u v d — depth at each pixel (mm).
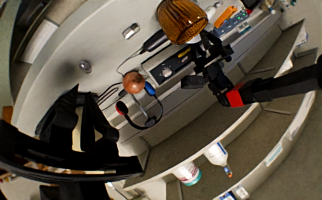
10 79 125
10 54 131
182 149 436
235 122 366
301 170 344
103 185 58
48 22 203
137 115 615
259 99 172
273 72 418
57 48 93
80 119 203
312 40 657
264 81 176
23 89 86
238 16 523
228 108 496
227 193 363
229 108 489
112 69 258
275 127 456
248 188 632
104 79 274
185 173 387
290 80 111
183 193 472
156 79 439
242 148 537
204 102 688
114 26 140
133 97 547
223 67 634
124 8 121
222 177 440
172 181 631
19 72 174
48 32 230
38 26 178
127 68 321
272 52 612
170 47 359
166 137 668
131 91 334
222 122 428
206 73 279
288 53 403
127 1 114
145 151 646
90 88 255
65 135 55
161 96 625
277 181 500
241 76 705
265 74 473
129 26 163
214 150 410
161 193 629
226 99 266
